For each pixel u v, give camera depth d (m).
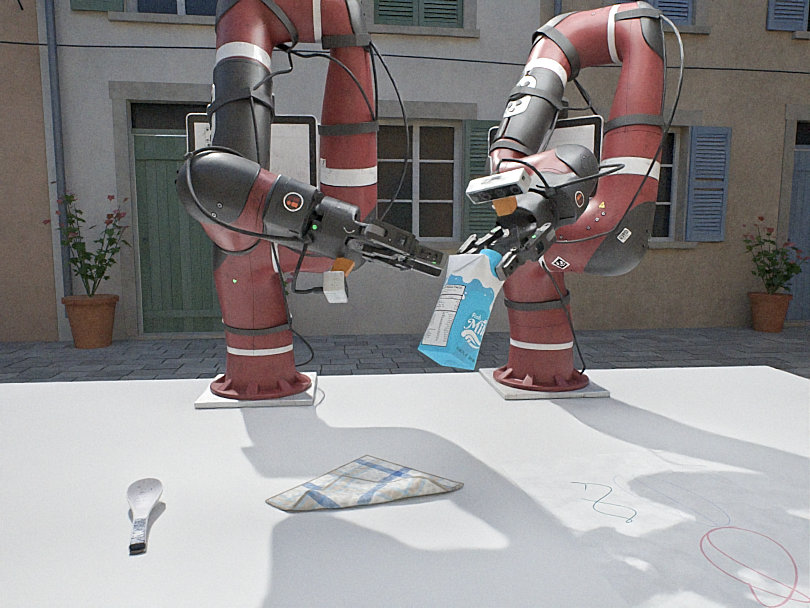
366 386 1.311
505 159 0.839
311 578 0.590
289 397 1.179
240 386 1.195
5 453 0.915
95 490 0.787
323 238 0.728
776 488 0.799
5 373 4.680
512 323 1.297
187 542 0.657
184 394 1.243
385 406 1.163
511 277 1.246
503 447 0.946
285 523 0.700
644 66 1.069
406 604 0.550
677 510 0.735
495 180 0.803
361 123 1.036
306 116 1.176
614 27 1.105
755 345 5.884
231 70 0.912
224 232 0.788
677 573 0.600
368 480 0.806
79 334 5.584
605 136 1.115
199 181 0.719
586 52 1.150
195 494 0.776
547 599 0.558
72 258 5.618
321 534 0.675
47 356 5.291
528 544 0.655
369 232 0.694
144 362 5.064
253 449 0.935
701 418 1.095
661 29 1.080
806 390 1.289
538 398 1.215
